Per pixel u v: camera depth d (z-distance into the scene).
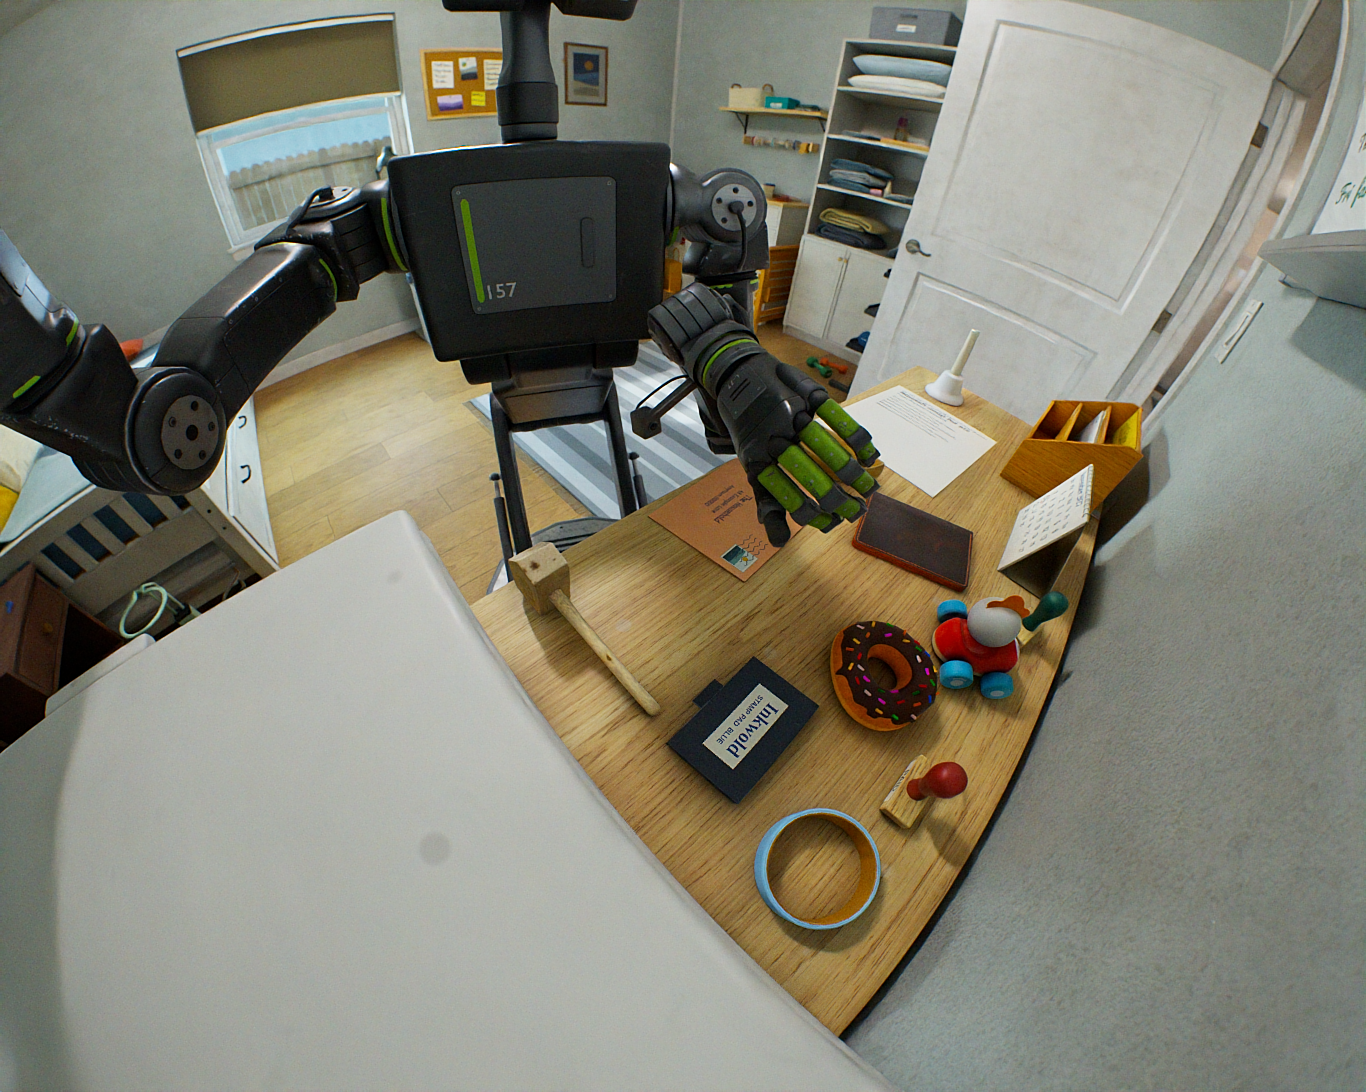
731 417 0.314
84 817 0.076
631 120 2.545
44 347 0.086
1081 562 0.490
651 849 0.268
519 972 0.087
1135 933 0.111
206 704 0.119
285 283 0.260
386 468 1.668
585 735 0.318
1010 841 0.260
